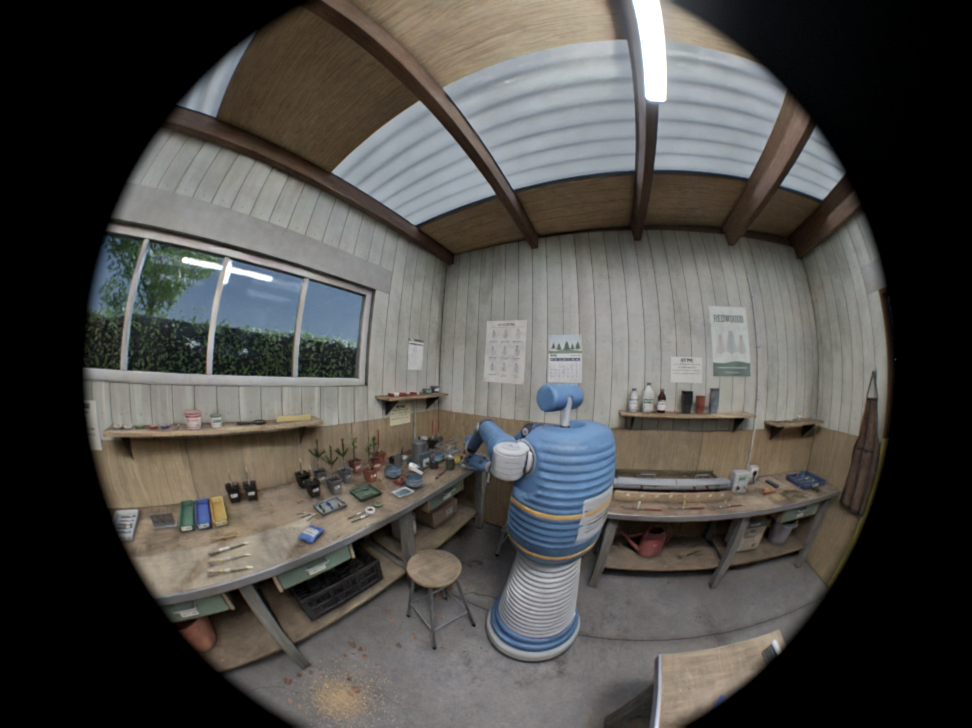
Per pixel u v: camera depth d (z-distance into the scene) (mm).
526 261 2188
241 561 364
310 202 1095
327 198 1205
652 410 1529
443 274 2585
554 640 679
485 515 2266
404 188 1470
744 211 867
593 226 1882
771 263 1019
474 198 1639
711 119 432
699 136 596
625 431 1728
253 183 679
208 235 537
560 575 774
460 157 1188
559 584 767
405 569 1219
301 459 1186
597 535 789
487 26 284
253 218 768
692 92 344
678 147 768
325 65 305
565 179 1387
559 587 770
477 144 994
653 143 694
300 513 824
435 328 2509
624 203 1469
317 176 1009
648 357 1671
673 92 408
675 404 1544
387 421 1922
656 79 303
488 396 2313
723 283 1326
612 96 591
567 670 534
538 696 384
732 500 916
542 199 1598
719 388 1265
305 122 602
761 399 1129
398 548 1437
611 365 1813
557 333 2034
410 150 1109
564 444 761
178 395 487
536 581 786
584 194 1466
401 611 971
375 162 1132
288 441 1117
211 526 406
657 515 1057
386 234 1784
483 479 2147
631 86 496
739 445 1210
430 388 2340
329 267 1349
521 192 1537
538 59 463
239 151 472
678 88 372
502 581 1374
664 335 1609
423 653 664
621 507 1222
